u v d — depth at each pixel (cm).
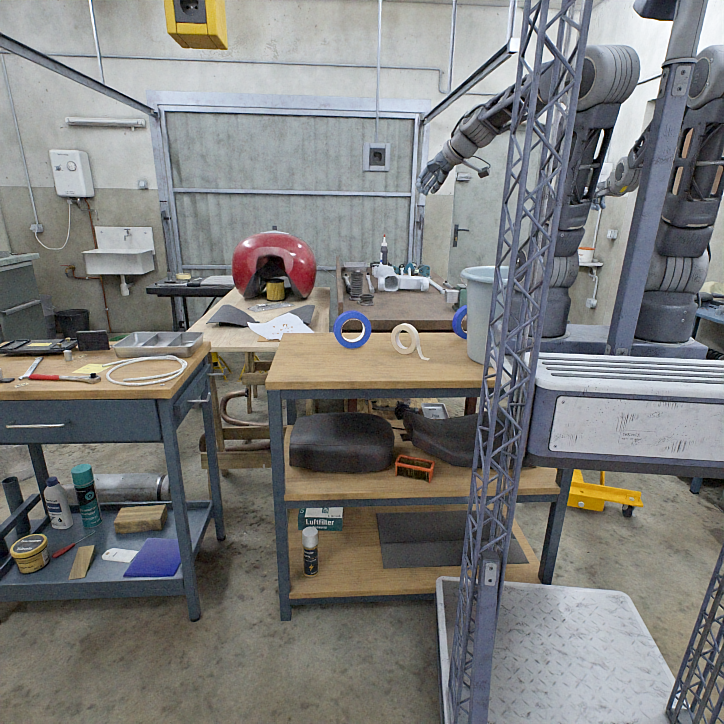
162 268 448.0
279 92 403.8
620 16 356.3
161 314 463.1
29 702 127.0
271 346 181.8
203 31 100.8
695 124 85.5
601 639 128.0
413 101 412.7
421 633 149.3
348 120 414.8
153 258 444.3
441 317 186.3
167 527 172.9
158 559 156.8
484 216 466.2
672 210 92.9
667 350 99.4
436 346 155.9
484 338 134.2
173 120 406.5
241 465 202.0
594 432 74.3
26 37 378.8
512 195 461.0
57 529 170.8
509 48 211.6
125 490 204.1
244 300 261.6
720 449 73.2
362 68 401.7
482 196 459.5
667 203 94.6
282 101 406.0
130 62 389.3
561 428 74.6
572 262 98.5
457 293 194.0
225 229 440.2
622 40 354.0
